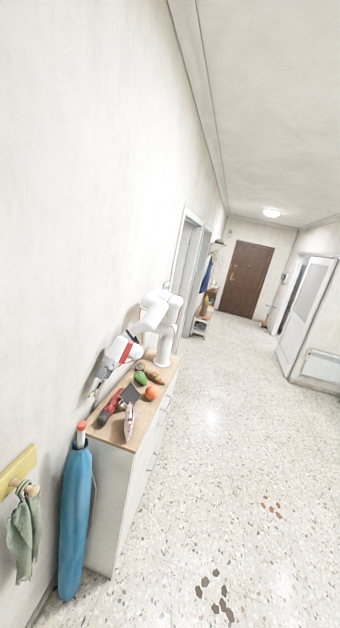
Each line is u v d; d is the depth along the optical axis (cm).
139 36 67.9
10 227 45.4
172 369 150.3
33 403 65.7
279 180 248.2
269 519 166.2
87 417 102.9
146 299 111.0
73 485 83.7
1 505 64.0
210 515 160.4
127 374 135.0
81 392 91.4
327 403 326.9
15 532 65.1
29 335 57.5
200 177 191.6
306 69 99.5
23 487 61.4
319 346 335.0
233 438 229.8
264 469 204.1
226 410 266.8
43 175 49.4
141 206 99.2
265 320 586.7
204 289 415.4
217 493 175.6
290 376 363.0
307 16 78.2
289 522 167.1
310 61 95.2
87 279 75.0
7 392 55.6
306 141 157.5
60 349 71.1
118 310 104.6
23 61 39.8
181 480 179.0
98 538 113.3
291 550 151.2
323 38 84.5
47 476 83.4
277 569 140.4
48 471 83.2
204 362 361.8
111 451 93.7
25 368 59.1
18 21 37.5
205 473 188.7
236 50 98.0
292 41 88.3
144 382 126.8
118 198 80.1
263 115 139.3
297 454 228.1
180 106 111.3
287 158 190.3
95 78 56.1
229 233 592.3
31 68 41.4
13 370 55.6
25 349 57.5
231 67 107.9
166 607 116.6
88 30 50.7
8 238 45.6
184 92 111.5
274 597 128.6
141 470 121.2
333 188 235.2
